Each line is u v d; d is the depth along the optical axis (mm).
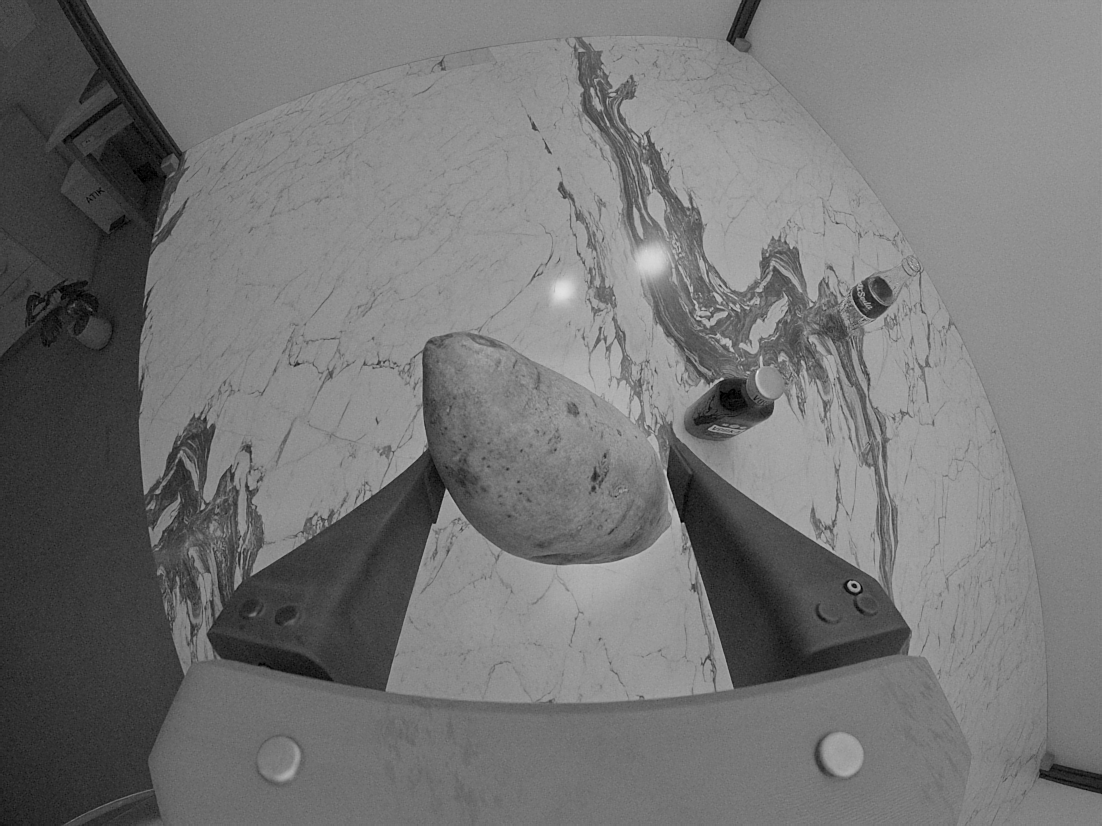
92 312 1038
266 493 419
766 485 472
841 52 540
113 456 1093
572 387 111
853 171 658
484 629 407
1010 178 370
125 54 301
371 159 553
